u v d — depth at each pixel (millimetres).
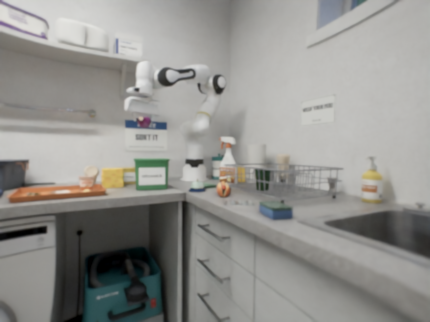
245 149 1759
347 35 1077
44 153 1387
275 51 1475
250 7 1688
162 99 1689
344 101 1089
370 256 440
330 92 1150
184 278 1251
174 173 1747
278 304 642
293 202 902
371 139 989
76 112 1392
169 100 1712
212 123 1875
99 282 1226
